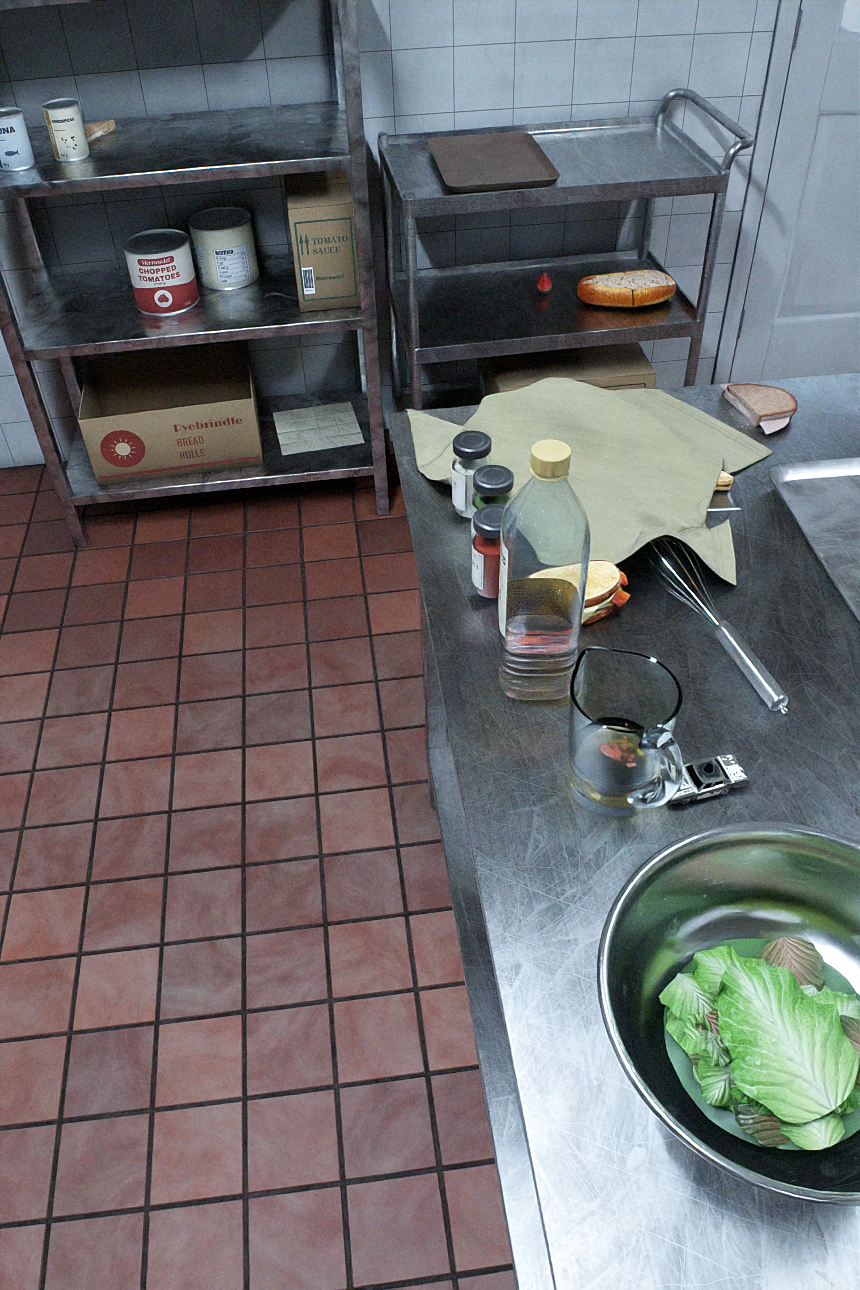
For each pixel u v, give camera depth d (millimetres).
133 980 1755
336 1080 1621
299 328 2311
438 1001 1713
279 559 2594
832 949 766
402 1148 1537
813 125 2552
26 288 2579
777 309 2925
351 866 1916
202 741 2154
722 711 985
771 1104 655
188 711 2218
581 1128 703
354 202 2121
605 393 1295
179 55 2247
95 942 1810
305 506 2757
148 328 2311
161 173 2028
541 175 2208
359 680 2271
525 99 2415
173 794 2053
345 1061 1641
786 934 779
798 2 2326
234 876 1906
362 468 2607
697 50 2381
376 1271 1413
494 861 868
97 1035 1682
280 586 2516
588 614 1063
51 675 2315
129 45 2218
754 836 756
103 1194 1496
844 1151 664
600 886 846
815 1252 639
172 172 2030
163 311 2351
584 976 788
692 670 1026
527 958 800
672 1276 632
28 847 1965
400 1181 1502
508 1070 1425
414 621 2409
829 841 742
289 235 2577
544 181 2140
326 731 2165
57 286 2500
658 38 2352
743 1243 645
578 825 892
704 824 889
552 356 2618
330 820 1995
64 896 1882
